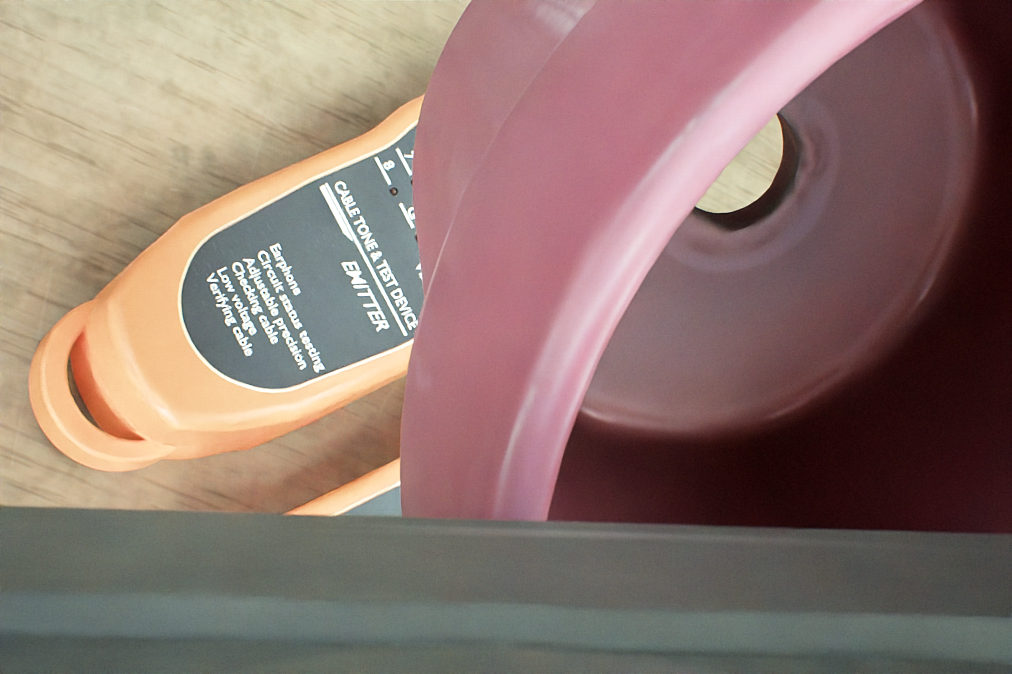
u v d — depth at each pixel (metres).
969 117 0.332
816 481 0.332
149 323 0.426
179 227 0.436
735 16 0.198
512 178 0.214
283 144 0.485
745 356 0.338
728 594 0.155
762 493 0.330
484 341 0.209
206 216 0.438
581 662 0.091
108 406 0.437
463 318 0.215
